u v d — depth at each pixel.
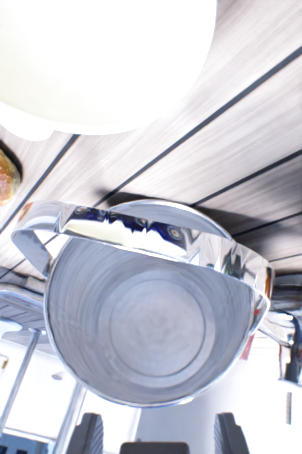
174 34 0.134
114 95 0.148
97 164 0.283
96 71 0.155
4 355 2.116
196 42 0.101
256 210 0.282
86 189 0.322
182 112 0.213
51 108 0.151
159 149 0.248
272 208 0.274
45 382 2.191
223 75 0.184
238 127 0.212
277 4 0.148
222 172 0.252
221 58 0.176
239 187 0.262
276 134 0.210
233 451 0.203
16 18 0.152
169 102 0.121
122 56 0.152
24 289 0.641
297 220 0.279
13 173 0.307
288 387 0.330
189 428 0.838
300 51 0.164
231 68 0.180
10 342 2.129
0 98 0.146
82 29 0.156
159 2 0.139
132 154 0.261
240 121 0.208
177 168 0.262
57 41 0.157
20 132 0.249
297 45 0.161
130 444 0.172
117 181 0.297
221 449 0.218
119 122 0.139
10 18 0.151
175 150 0.245
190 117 0.215
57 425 2.167
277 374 0.706
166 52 0.136
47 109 0.151
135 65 0.148
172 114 0.217
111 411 2.346
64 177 0.314
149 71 0.142
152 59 0.142
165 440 0.887
